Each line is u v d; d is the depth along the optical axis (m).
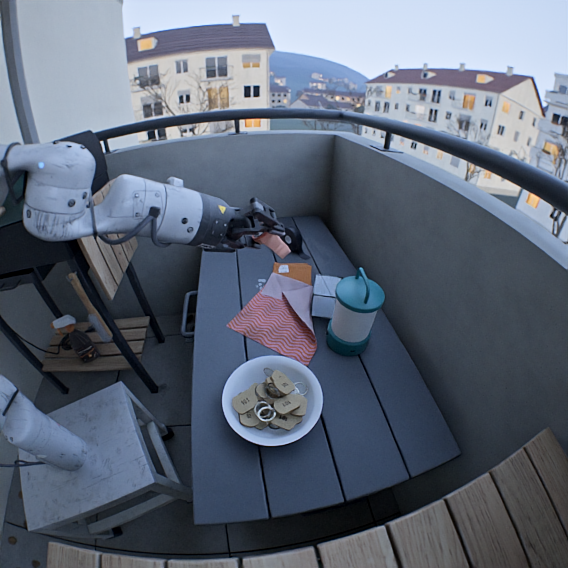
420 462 0.355
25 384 0.839
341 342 0.528
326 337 0.581
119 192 0.230
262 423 0.419
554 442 0.201
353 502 0.387
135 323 1.041
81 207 0.211
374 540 0.169
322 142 0.938
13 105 0.711
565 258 0.241
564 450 0.192
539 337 0.267
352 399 0.466
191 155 0.881
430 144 0.497
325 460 0.375
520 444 0.275
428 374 0.554
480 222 0.368
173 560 0.151
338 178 0.972
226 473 0.356
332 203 1.079
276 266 0.785
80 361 0.860
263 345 0.571
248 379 0.483
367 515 0.641
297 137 0.911
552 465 0.179
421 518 0.178
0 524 0.384
